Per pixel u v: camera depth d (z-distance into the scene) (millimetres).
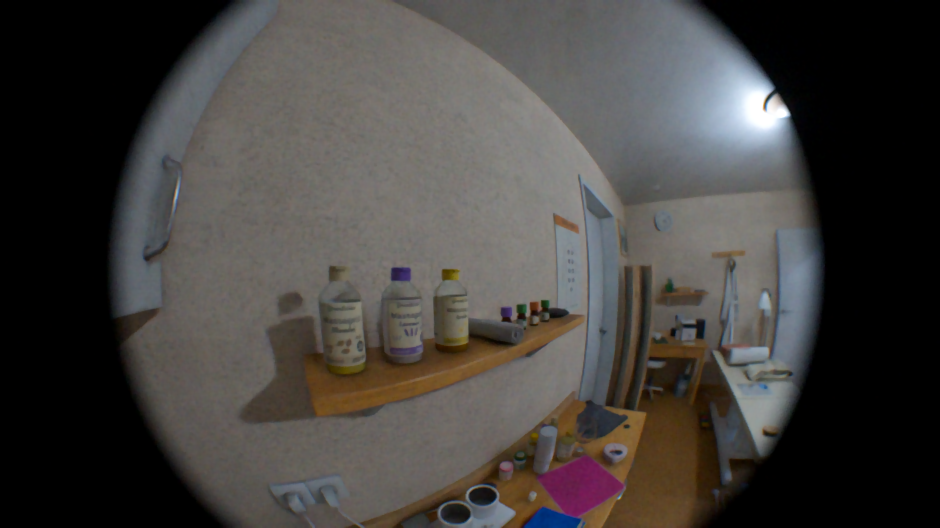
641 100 731
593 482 401
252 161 222
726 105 407
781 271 712
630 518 470
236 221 215
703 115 590
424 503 364
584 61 607
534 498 388
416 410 414
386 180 399
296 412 253
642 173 1570
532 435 628
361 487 290
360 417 331
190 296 153
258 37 143
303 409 263
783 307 658
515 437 656
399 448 373
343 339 236
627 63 528
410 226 434
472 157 559
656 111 764
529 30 501
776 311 774
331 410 175
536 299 732
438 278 475
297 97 256
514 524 306
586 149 1396
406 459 378
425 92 458
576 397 1066
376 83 366
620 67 569
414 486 376
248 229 230
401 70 406
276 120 238
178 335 127
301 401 264
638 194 2078
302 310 291
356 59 322
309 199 301
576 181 1115
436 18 457
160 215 94
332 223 331
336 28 264
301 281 293
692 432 928
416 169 445
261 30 139
